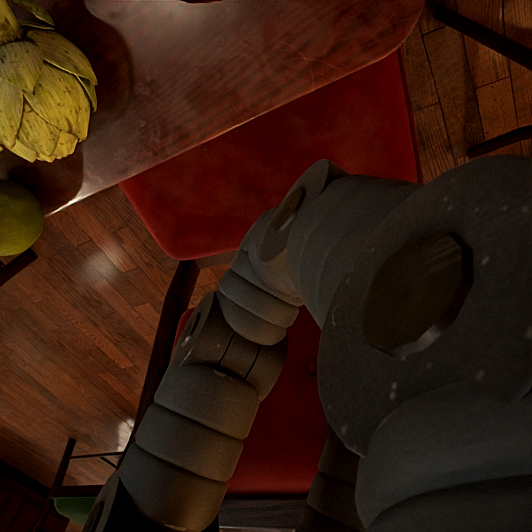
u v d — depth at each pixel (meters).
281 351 0.071
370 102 0.526
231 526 0.490
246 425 0.067
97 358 1.737
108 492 0.063
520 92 0.850
